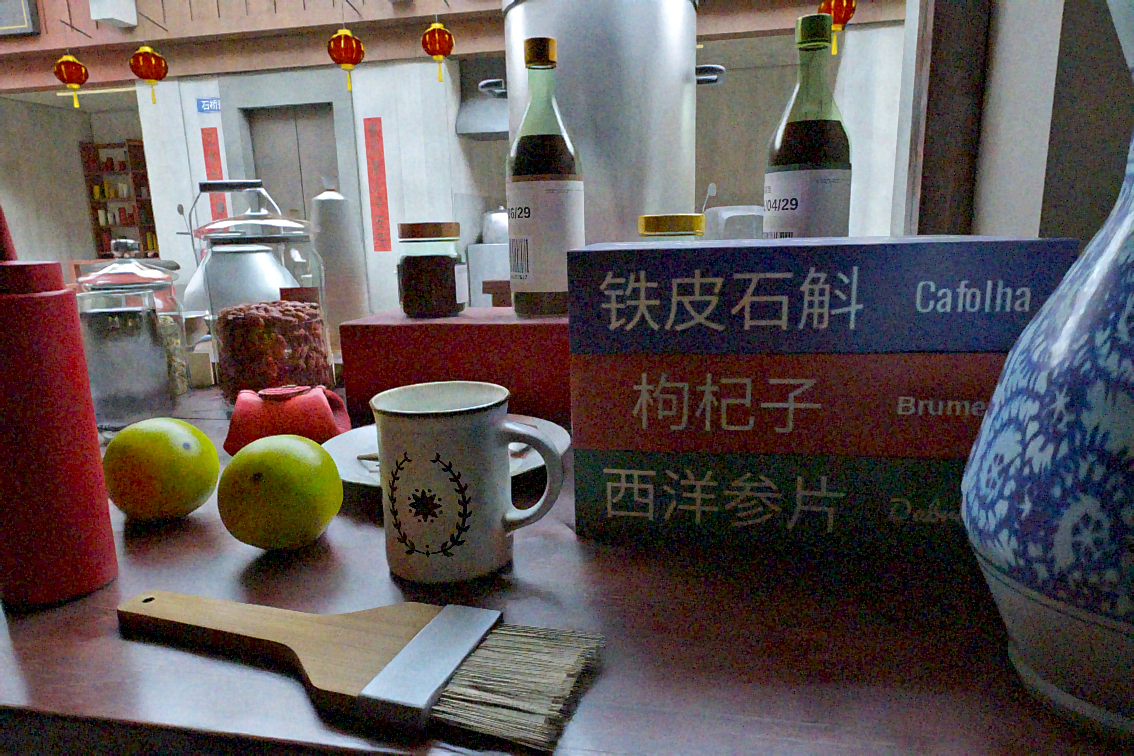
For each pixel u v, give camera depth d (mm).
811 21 631
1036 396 255
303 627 331
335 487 431
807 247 383
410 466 372
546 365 687
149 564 425
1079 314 249
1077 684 263
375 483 503
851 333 390
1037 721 273
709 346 401
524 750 265
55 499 372
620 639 335
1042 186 573
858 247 380
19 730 298
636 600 369
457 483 374
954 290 378
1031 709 280
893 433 396
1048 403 250
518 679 286
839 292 386
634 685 301
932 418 390
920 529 401
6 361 351
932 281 379
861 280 383
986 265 374
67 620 364
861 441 400
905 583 379
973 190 728
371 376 725
